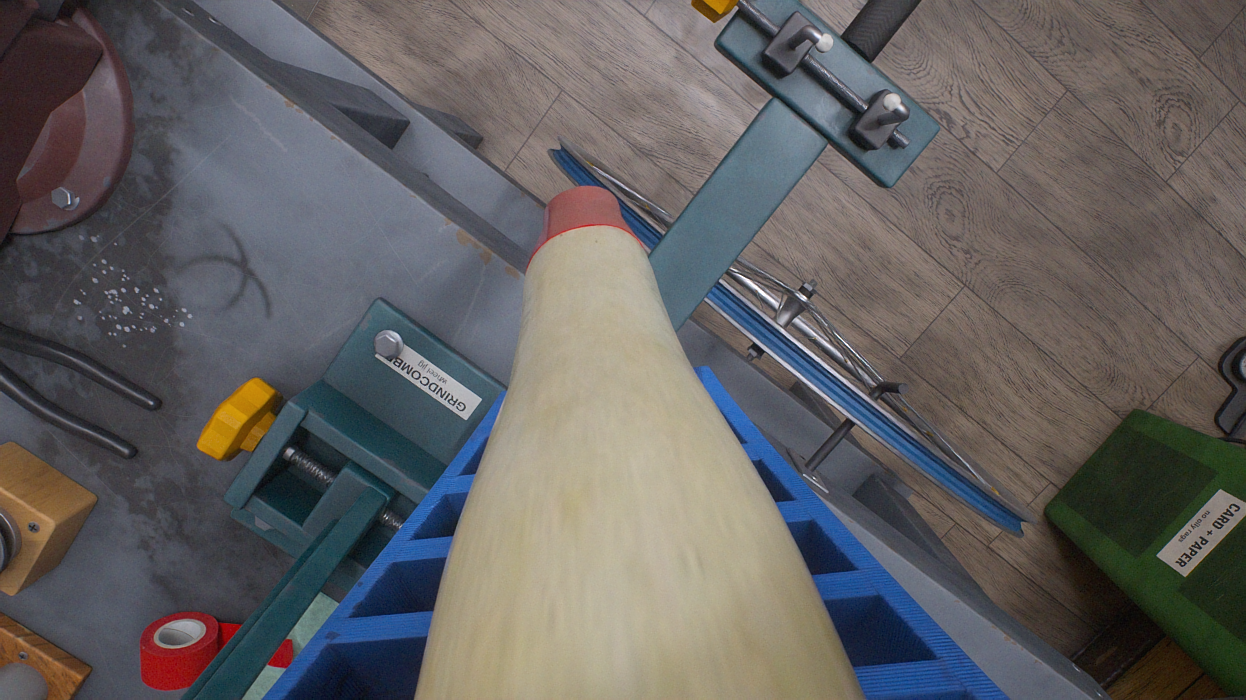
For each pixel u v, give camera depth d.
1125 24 1.237
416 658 0.085
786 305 0.777
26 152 0.387
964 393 1.413
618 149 1.301
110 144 0.406
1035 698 0.510
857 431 1.435
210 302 0.441
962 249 1.341
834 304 1.370
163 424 0.462
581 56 1.261
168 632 0.481
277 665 0.495
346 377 0.442
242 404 0.403
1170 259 1.341
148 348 0.449
